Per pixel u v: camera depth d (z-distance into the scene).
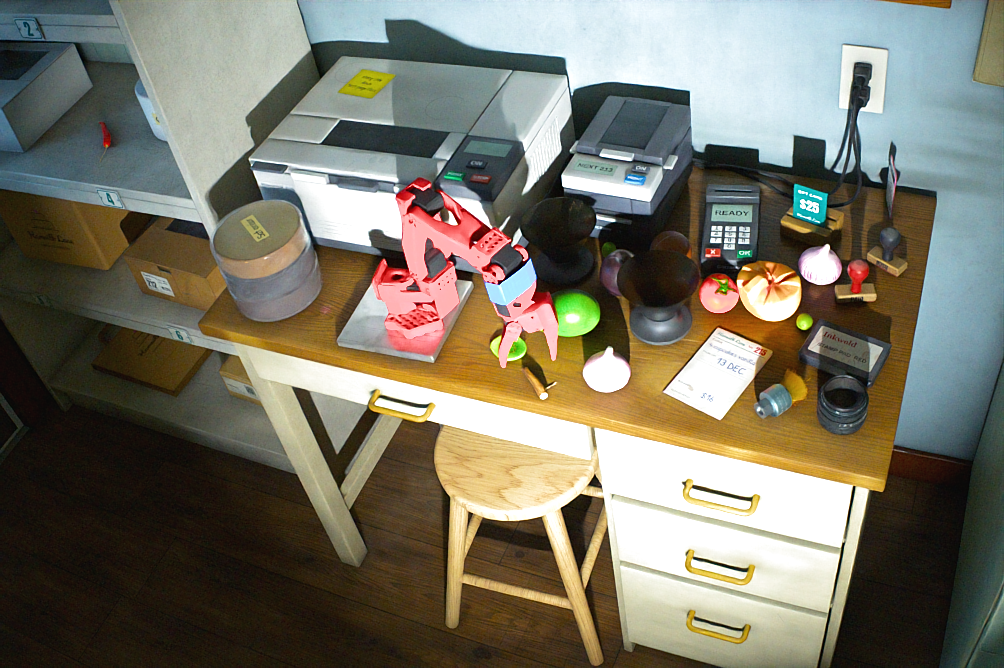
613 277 1.484
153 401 2.432
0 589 2.241
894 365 1.351
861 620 1.890
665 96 1.682
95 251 2.161
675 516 1.492
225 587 2.167
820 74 1.532
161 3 1.504
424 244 1.396
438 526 2.203
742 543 1.472
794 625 1.583
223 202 1.744
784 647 1.647
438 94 1.668
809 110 1.586
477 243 1.299
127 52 2.092
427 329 1.506
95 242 2.146
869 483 1.243
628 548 1.610
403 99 1.674
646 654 1.918
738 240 1.510
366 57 1.883
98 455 2.497
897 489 2.081
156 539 2.285
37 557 2.294
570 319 1.434
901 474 2.091
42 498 2.422
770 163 1.692
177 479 2.404
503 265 1.290
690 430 1.331
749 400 1.350
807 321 1.402
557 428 1.449
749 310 1.442
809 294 1.468
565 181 1.556
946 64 1.428
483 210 1.493
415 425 2.414
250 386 2.315
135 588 2.196
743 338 1.425
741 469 1.347
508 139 1.548
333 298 1.619
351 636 2.041
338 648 2.025
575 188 1.558
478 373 1.459
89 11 1.478
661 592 1.672
